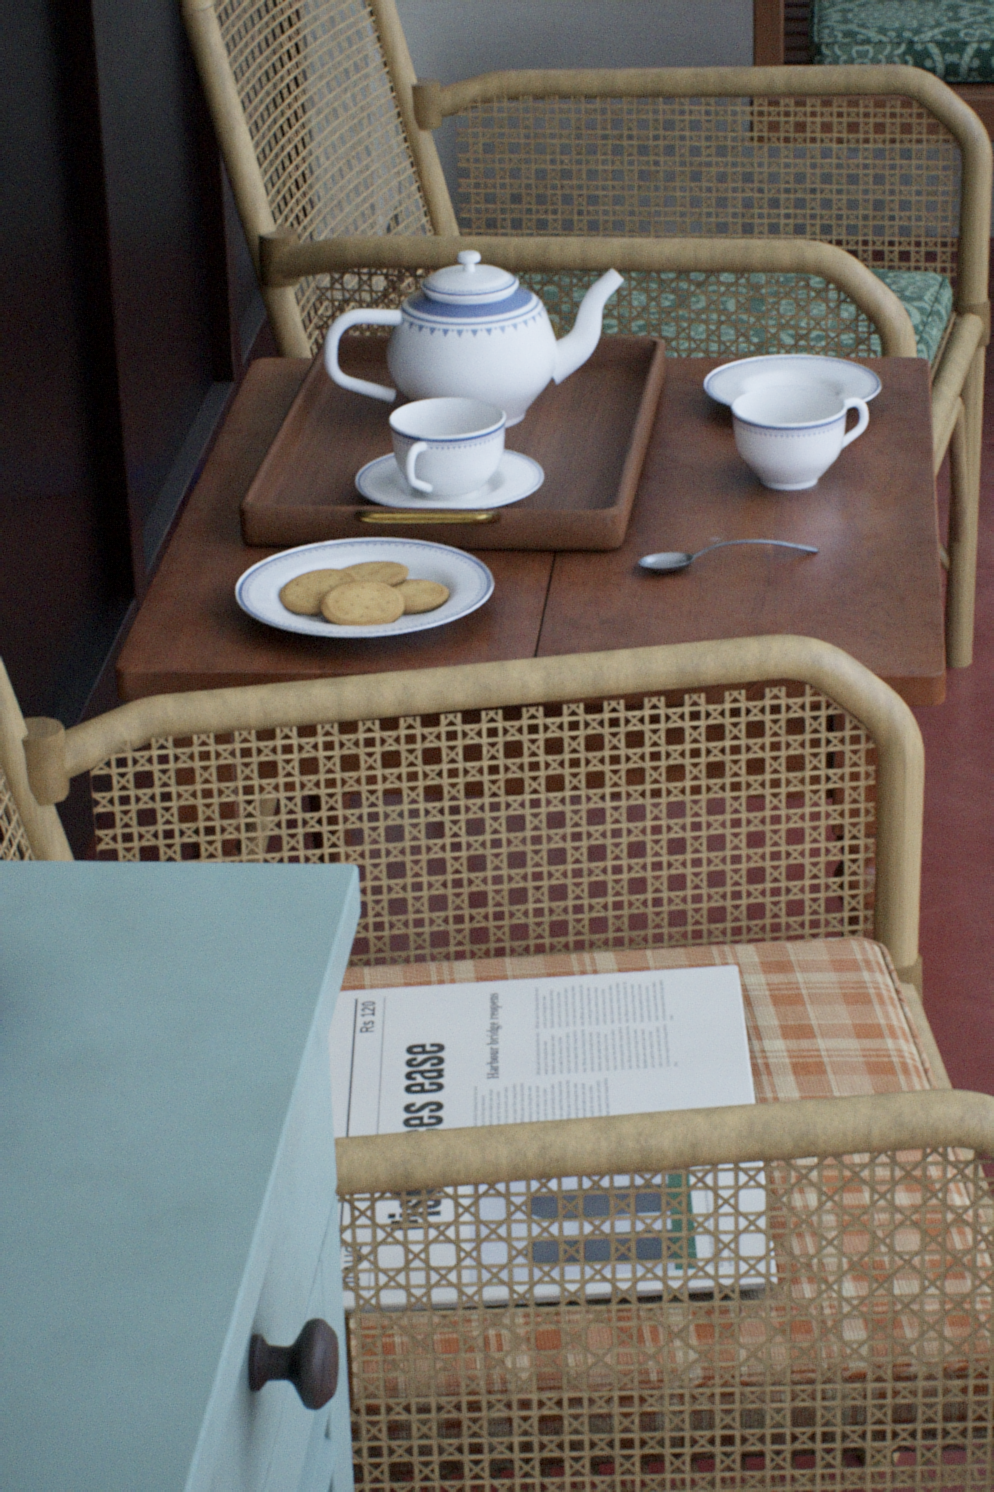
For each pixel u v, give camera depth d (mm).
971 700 3863
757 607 2634
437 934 3424
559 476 2866
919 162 3741
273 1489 1514
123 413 3763
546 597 2668
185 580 2712
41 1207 1392
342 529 2751
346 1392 1733
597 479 2858
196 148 4323
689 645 2405
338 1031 2322
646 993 2337
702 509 2811
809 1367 1998
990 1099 1875
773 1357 2001
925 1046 2420
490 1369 1943
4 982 1554
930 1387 1997
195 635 2618
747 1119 1867
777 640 2406
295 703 2384
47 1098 1466
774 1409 1993
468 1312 1929
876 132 4311
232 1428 1409
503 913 3458
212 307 4412
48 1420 1267
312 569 2691
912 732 2433
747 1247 2066
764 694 2534
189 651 2593
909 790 2447
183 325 4247
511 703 2399
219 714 2381
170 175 4159
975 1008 3267
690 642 2580
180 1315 1323
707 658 2399
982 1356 1944
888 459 2896
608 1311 2038
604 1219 1908
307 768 2625
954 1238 2100
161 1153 1425
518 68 5279
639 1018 2309
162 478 4124
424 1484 1972
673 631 2599
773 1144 1865
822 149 5290
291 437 2927
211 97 3286
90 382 3729
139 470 3990
